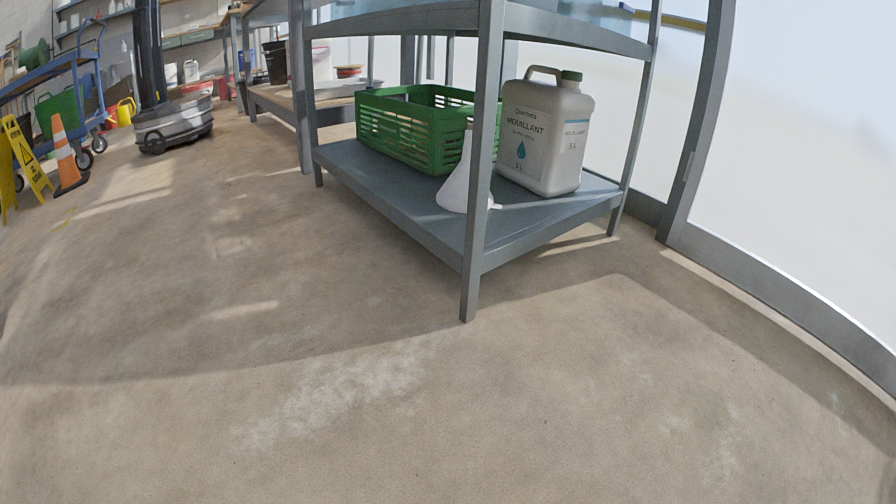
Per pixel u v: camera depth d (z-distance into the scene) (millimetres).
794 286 581
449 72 1217
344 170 870
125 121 2635
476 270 577
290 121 1209
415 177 839
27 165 928
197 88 2441
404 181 817
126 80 2547
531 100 700
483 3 360
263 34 3680
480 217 521
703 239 769
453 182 692
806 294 555
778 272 613
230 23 1976
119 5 2102
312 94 951
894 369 321
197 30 2780
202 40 3108
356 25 601
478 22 380
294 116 1112
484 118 435
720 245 733
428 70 1297
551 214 708
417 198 741
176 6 2717
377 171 867
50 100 1039
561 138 695
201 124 1663
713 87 620
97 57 1414
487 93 418
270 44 1607
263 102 1562
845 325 463
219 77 3264
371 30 565
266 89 1650
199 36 2836
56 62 929
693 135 736
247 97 1928
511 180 837
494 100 431
